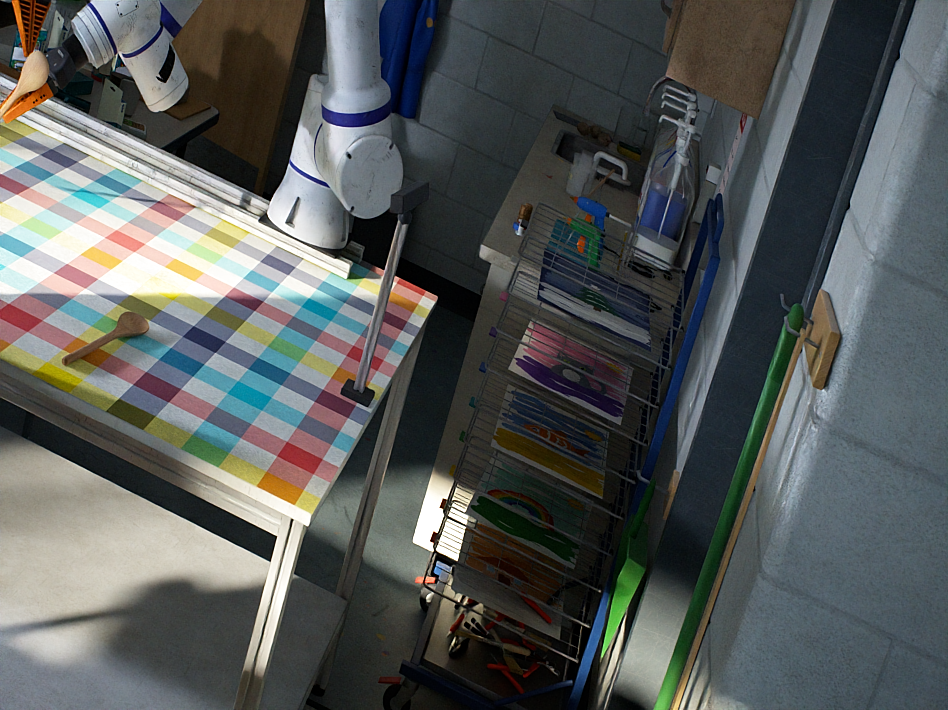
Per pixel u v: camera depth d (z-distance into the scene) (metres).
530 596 4.290
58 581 3.614
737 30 4.391
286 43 6.757
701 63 4.425
